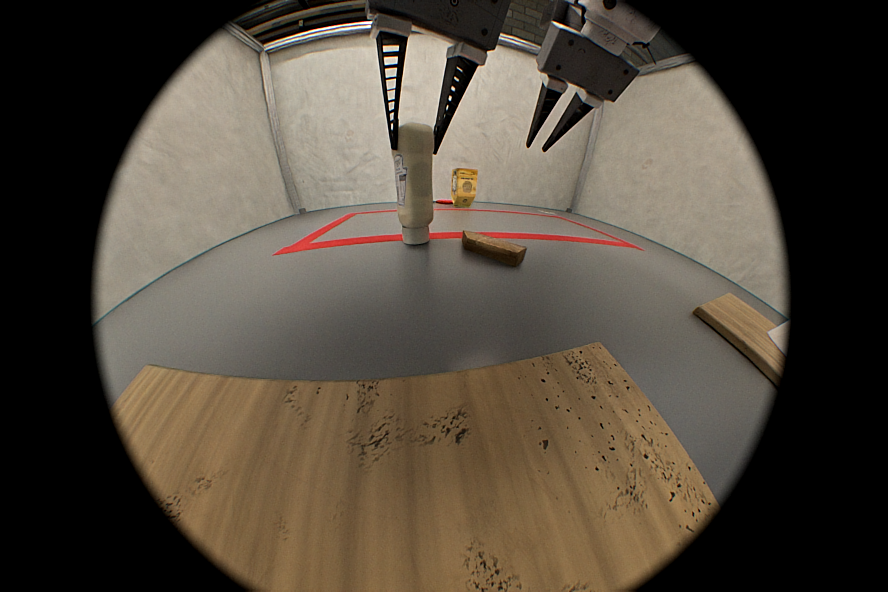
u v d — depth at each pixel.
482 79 0.494
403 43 0.072
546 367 0.066
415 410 0.053
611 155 0.589
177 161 0.168
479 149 0.702
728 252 0.229
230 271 0.176
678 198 0.363
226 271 0.177
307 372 0.072
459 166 0.746
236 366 0.068
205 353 0.069
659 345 0.081
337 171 0.673
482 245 0.186
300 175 0.641
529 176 0.800
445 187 0.807
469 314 0.111
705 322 0.094
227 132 0.281
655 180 0.429
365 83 0.458
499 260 0.186
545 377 0.062
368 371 0.076
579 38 0.063
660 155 0.372
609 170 0.629
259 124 0.394
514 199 0.881
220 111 0.227
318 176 0.668
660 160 0.380
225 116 0.251
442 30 0.068
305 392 0.054
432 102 0.549
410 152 0.147
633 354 0.078
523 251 0.173
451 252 0.205
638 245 0.364
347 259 0.188
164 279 0.173
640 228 0.552
